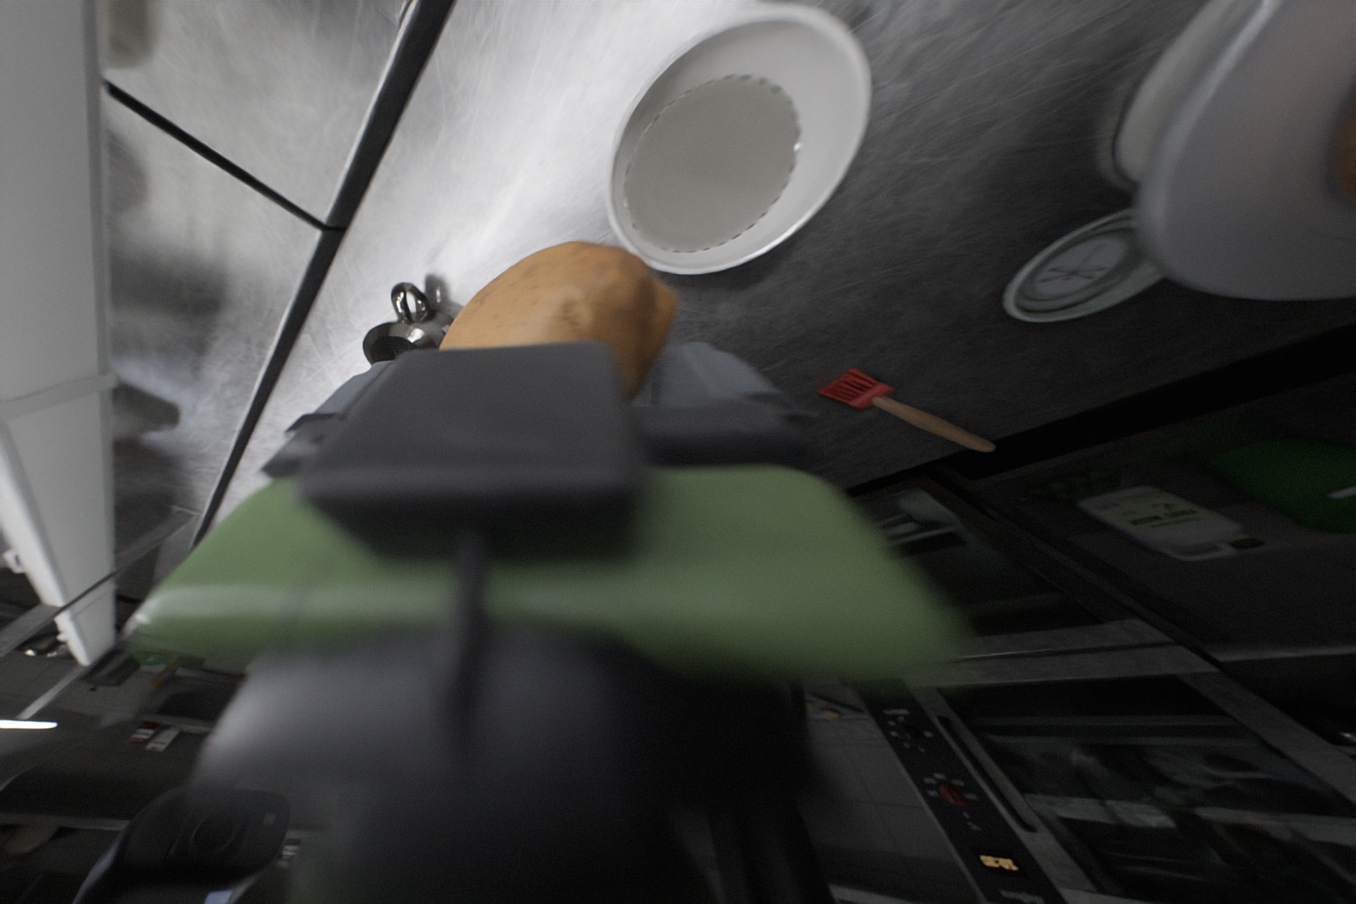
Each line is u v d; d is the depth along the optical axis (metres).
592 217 0.283
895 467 0.445
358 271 0.332
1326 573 1.041
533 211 0.283
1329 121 0.150
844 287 0.301
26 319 0.189
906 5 0.196
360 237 0.310
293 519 0.051
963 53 0.206
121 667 2.020
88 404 0.269
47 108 0.137
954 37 0.202
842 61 0.180
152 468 0.615
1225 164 0.162
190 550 0.876
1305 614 1.024
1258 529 1.161
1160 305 0.288
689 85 0.208
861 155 0.241
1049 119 0.221
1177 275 0.196
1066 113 0.219
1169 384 1.122
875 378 0.359
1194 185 0.168
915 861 1.194
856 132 0.195
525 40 0.219
